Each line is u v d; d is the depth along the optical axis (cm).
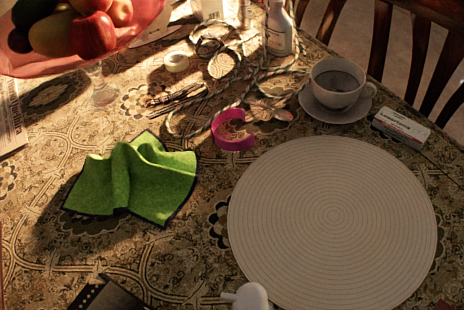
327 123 74.1
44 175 71.6
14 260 60.4
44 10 62.5
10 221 65.4
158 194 66.6
